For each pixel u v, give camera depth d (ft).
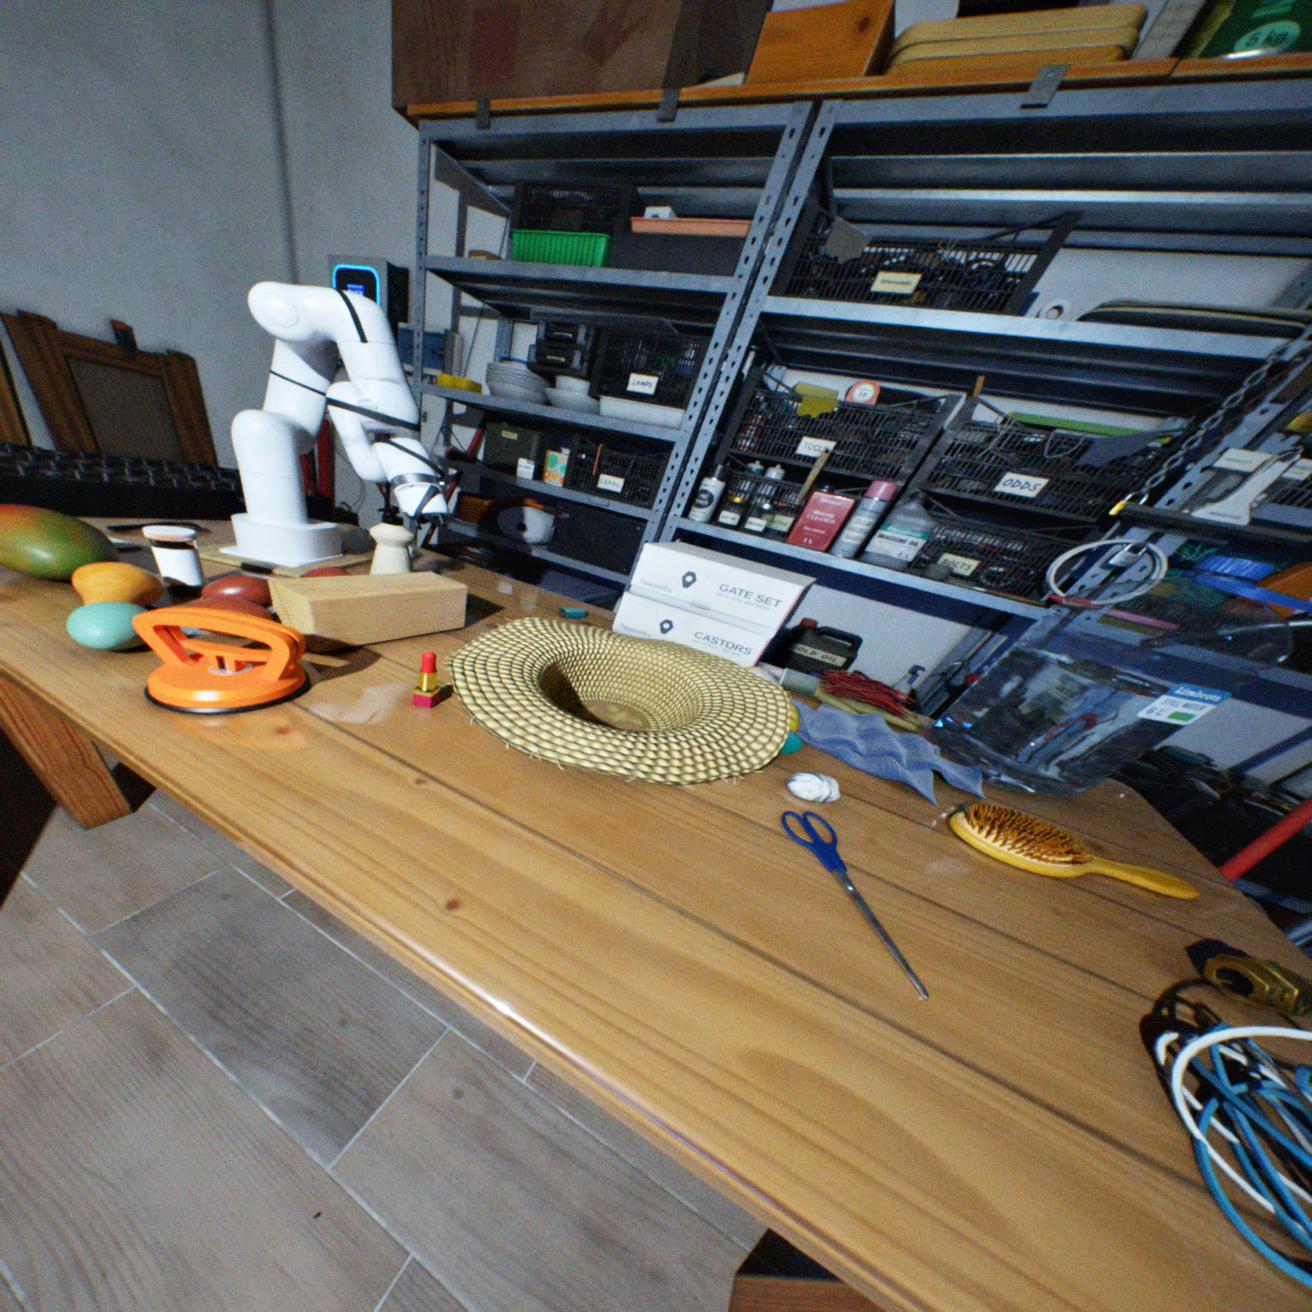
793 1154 0.654
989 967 1.029
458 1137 2.027
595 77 3.076
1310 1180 0.766
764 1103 0.703
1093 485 3.099
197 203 5.272
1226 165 2.523
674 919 0.970
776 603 2.106
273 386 2.345
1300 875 3.448
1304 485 2.721
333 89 5.021
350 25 4.680
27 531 1.634
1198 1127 0.793
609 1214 1.911
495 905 0.913
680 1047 0.750
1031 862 1.380
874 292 3.005
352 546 3.185
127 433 5.764
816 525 3.735
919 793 1.686
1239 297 3.092
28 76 4.108
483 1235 1.790
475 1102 2.147
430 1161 1.942
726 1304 1.761
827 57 2.615
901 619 4.874
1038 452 3.175
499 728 1.054
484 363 5.656
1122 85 2.259
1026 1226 0.636
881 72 2.700
